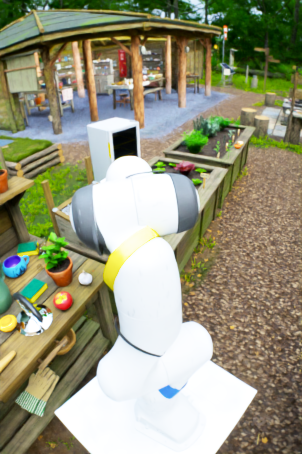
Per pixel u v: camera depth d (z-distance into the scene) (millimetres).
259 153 4574
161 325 405
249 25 13946
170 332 424
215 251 2527
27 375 891
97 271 1183
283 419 1270
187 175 2639
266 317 1887
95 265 1215
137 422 686
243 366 1593
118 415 713
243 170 3990
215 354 1683
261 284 2158
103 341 1457
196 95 9712
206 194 2215
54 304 994
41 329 936
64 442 1240
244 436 1228
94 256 1661
